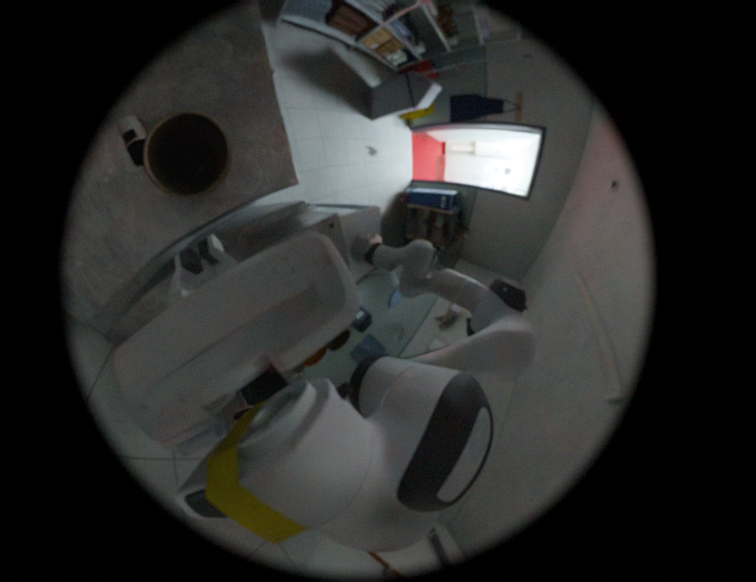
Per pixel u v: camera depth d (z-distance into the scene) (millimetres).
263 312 68
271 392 354
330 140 1070
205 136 88
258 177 208
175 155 77
